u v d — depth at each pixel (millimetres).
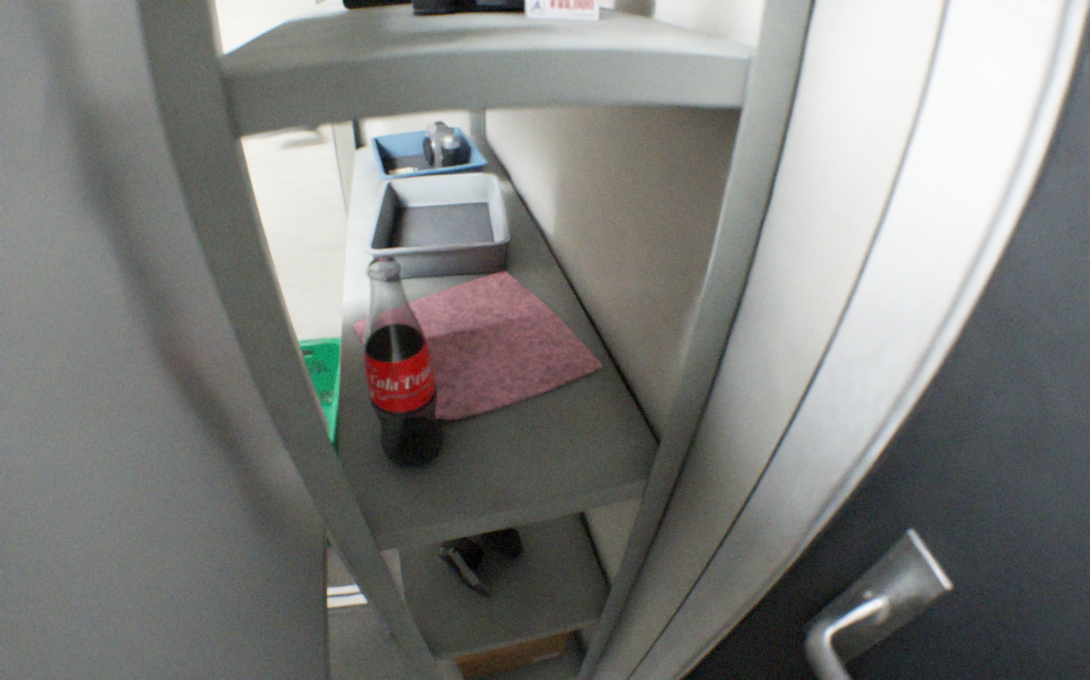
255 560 350
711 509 427
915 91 180
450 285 712
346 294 691
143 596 194
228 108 188
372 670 1048
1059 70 120
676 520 501
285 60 202
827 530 303
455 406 532
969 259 177
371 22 321
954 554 202
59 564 141
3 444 125
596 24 300
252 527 360
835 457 275
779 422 323
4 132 129
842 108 226
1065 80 119
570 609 722
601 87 231
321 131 1234
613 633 780
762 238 314
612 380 575
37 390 150
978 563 186
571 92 229
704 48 240
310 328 1602
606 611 691
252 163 1226
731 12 290
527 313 660
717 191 354
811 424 291
